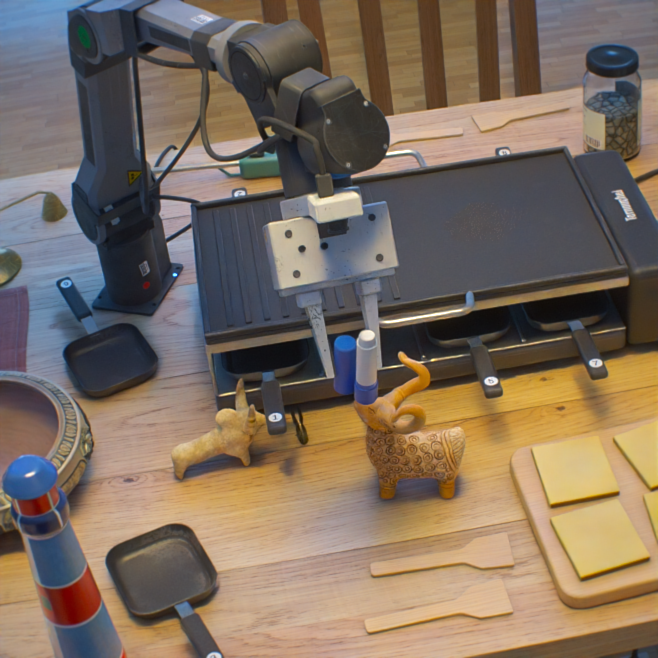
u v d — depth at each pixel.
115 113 1.506
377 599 1.311
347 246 1.180
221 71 1.203
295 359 1.516
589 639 1.261
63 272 1.748
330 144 1.116
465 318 1.541
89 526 1.416
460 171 1.629
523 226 1.537
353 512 1.399
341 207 1.118
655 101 1.924
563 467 1.381
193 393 1.555
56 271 1.752
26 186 1.908
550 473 1.377
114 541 1.397
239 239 1.563
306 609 1.310
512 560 1.326
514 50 2.203
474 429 1.471
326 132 1.114
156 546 1.383
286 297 1.481
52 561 1.162
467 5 3.780
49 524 1.136
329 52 3.645
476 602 1.291
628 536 1.304
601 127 1.784
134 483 1.457
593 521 1.323
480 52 2.203
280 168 1.193
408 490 1.414
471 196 1.589
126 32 1.318
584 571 1.278
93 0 1.385
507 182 1.603
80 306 1.647
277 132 1.160
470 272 1.484
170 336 1.633
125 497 1.443
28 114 3.561
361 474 1.438
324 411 1.513
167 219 1.813
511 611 1.279
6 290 1.729
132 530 1.407
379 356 1.205
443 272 1.489
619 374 1.513
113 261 1.637
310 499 1.418
